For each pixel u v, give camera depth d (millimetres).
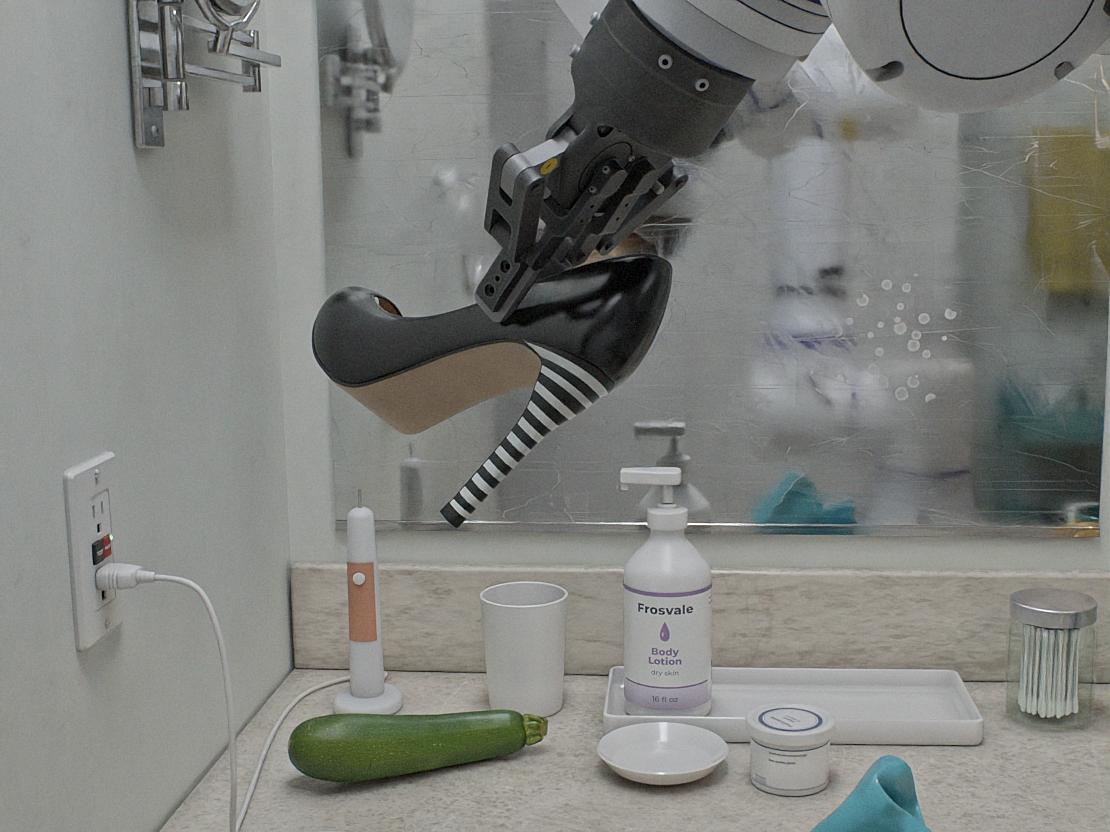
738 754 1124
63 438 863
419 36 1242
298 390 1311
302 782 1083
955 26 456
